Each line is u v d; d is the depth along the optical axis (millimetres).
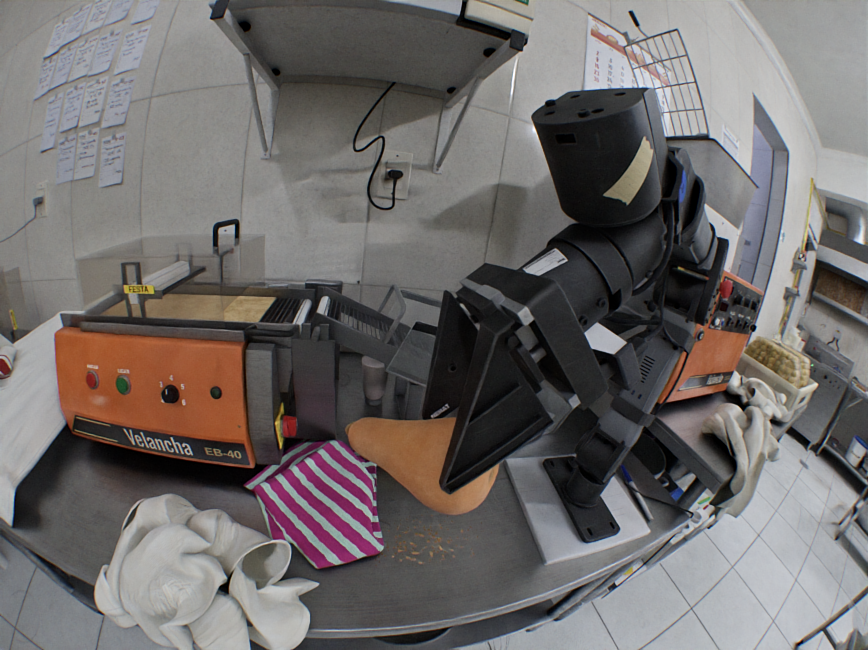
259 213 660
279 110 564
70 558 140
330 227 718
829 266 1466
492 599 290
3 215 311
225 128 545
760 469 373
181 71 432
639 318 626
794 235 1245
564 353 134
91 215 500
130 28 287
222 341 361
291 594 252
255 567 271
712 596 651
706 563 828
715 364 569
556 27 568
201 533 255
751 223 1537
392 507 415
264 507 355
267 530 331
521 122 694
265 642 188
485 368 128
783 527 835
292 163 630
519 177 760
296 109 574
